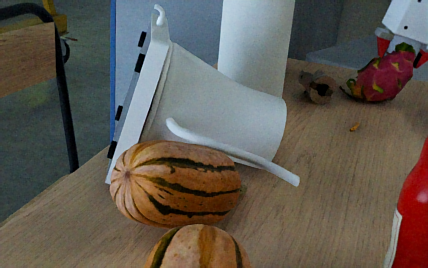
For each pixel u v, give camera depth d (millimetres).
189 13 1356
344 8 2433
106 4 4924
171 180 486
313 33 1791
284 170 584
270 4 814
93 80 3109
